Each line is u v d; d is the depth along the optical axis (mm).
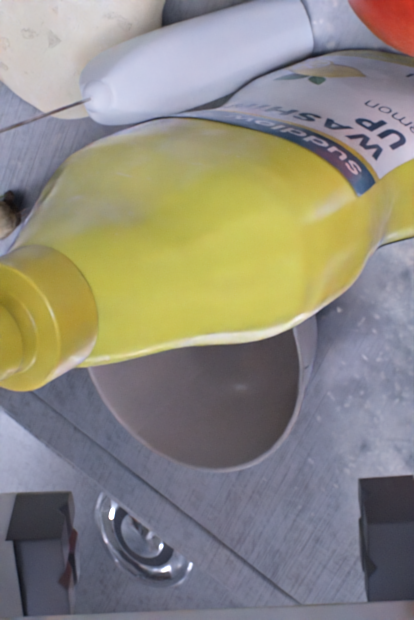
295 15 477
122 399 530
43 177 574
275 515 567
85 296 303
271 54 460
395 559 227
